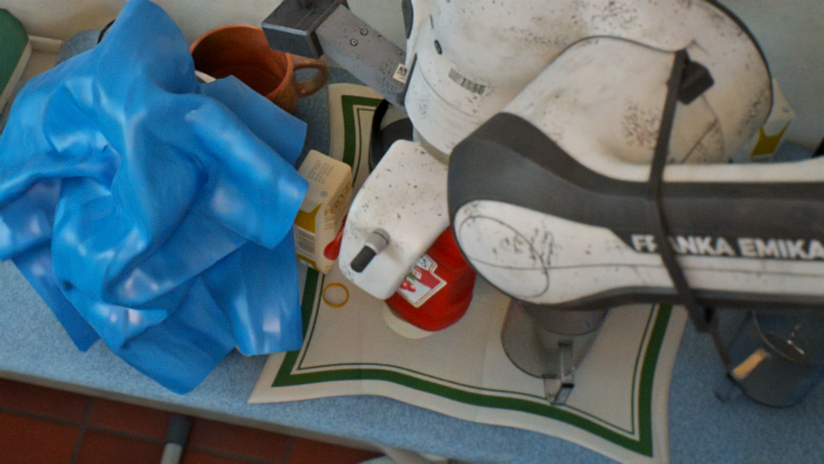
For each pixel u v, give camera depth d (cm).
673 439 90.6
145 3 86.1
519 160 55.6
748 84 60.0
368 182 74.1
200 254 83.3
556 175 54.4
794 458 89.7
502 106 67.5
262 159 79.5
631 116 57.1
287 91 103.1
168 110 79.3
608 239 53.3
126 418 184.8
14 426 184.1
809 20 101.8
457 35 64.5
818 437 90.6
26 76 115.5
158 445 182.1
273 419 92.5
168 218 80.0
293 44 79.4
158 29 85.1
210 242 83.7
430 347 95.1
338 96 110.3
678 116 57.7
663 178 51.8
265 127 87.8
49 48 116.9
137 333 85.5
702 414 91.8
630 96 57.7
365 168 105.6
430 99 70.0
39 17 122.6
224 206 82.2
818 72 106.1
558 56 63.9
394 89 77.2
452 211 58.8
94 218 83.4
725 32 60.3
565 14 60.7
